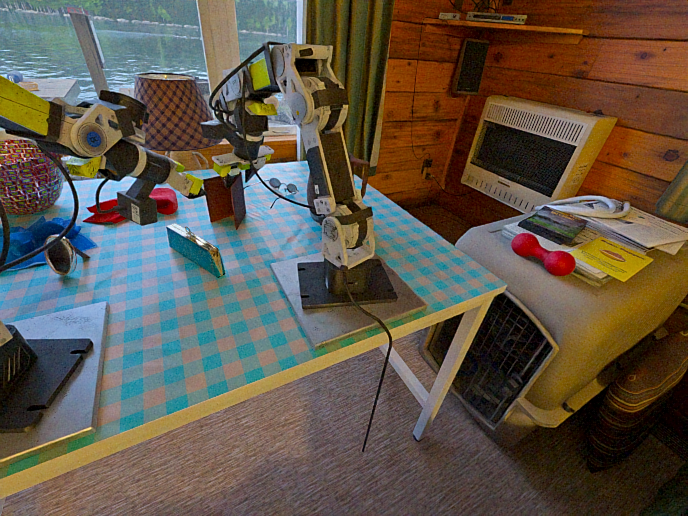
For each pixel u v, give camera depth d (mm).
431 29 1834
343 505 918
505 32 1914
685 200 1305
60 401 383
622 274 808
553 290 808
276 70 476
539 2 1739
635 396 898
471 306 669
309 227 805
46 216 749
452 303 608
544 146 1851
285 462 998
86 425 363
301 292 567
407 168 2369
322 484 957
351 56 1578
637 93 1471
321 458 1016
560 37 1671
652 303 853
